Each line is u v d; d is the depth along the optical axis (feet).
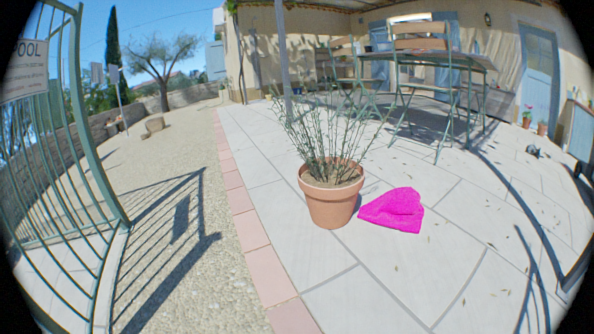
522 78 4.813
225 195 2.969
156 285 1.386
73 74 1.003
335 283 1.487
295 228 2.207
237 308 1.296
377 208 2.200
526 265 0.772
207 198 2.916
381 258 1.655
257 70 14.611
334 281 1.508
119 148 7.695
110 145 9.436
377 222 2.051
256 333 1.085
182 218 2.457
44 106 2.276
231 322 1.162
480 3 4.818
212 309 1.259
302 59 16.087
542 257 0.647
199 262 1.757
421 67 25.634
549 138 3.733
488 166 2.777
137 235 2.053
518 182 2.039
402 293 1.251
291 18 14.016
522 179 2.062
